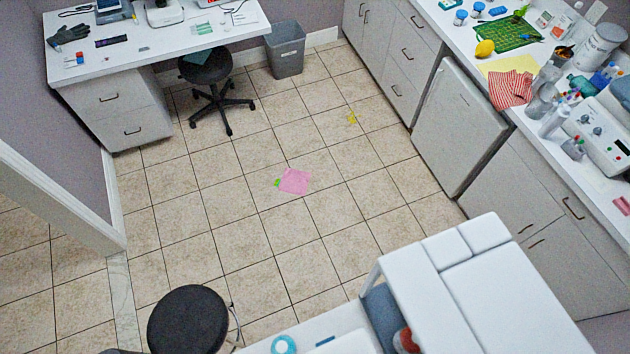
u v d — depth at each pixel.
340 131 2.645
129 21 2.058
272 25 2.678
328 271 2.134
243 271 2.126
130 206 2.321
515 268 0.787
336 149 2.566
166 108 2.636
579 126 1.456
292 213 2.315
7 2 1.784
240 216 2.299
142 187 2.390
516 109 1.584
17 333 1.941
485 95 1.816
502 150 1.751
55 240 2.201
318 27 2.947
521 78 1.605
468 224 0.837
